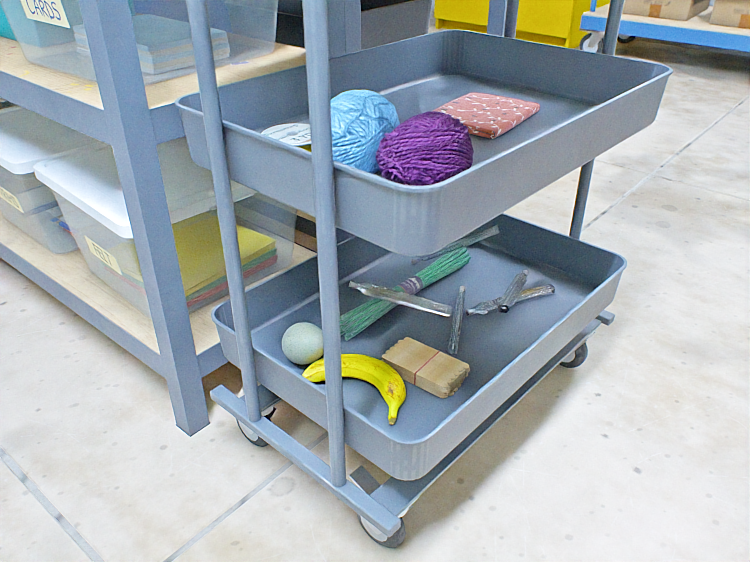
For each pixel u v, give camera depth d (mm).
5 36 1114
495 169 614
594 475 972
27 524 899
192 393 1008
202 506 924
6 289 1402
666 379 1155
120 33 725
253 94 837
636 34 2882
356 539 879
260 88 842
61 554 860
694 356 1210
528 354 852
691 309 1339
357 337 979
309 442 1028
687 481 963
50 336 1261
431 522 902
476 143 829
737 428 1054
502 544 873
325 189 594
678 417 1075
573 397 1116
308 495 941
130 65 746
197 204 970
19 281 1429
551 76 1002
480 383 891
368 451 765
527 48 1013
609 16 914
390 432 814
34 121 1284
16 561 851
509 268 1148
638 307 1345
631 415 1079
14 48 1055
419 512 916
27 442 1028
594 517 909
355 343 966
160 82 887
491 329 996
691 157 2045
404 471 739
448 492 945
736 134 2223
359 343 966
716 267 1480
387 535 764
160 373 1016
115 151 803
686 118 2366
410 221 568
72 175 1060
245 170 704
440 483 959
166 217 857
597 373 1169
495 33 1380
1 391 1128
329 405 738
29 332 1272
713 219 1683
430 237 580
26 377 1159
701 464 990
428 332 989
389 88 1022
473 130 851
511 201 667
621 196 1806
